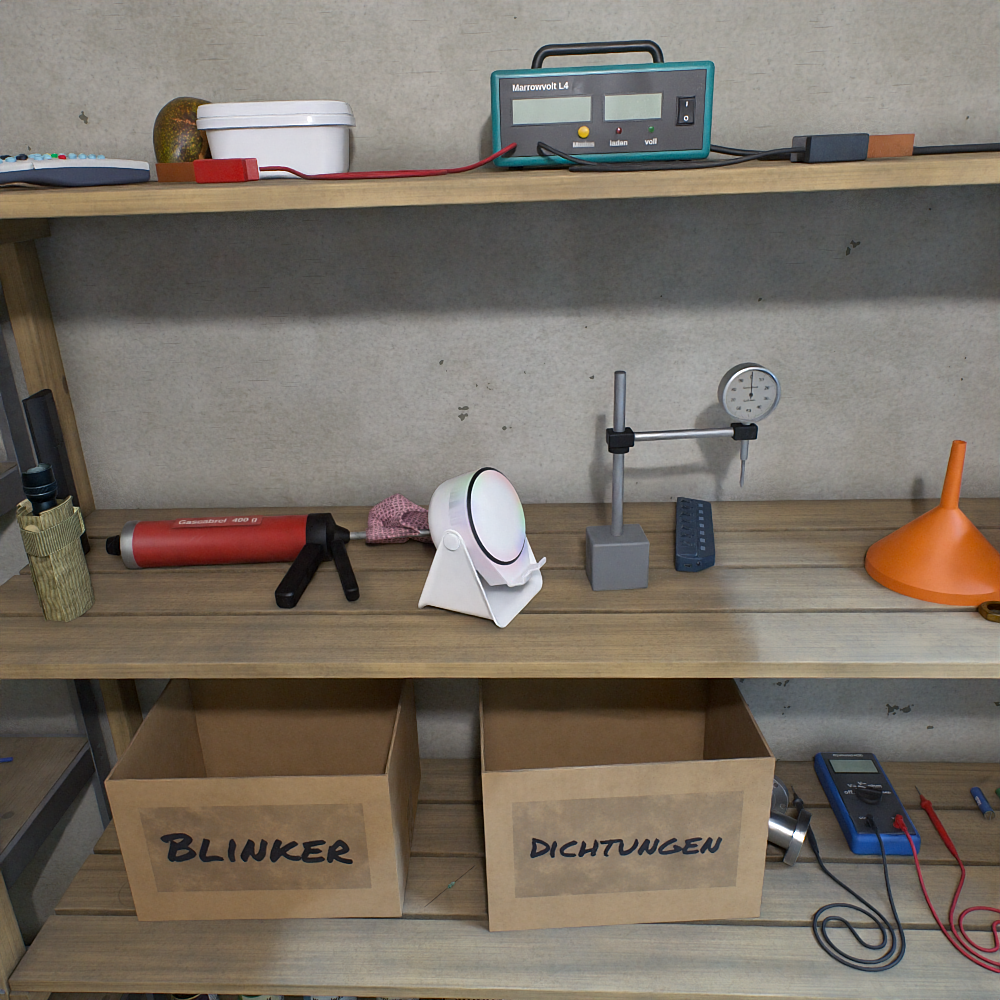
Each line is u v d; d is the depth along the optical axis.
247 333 1.078
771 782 0.945
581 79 0.767
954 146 0.753
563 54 0.822
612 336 1.055
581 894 0.995
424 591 0.862
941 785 1.213
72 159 0.767
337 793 0.969
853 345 1.044
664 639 0.814
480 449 1.119
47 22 0.959
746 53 0.934
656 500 1.133
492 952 0.986
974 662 0.763
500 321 1.055
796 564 0.950
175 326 1.079
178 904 1.035
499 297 1.044
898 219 0.988
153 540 0.968
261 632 0.853
